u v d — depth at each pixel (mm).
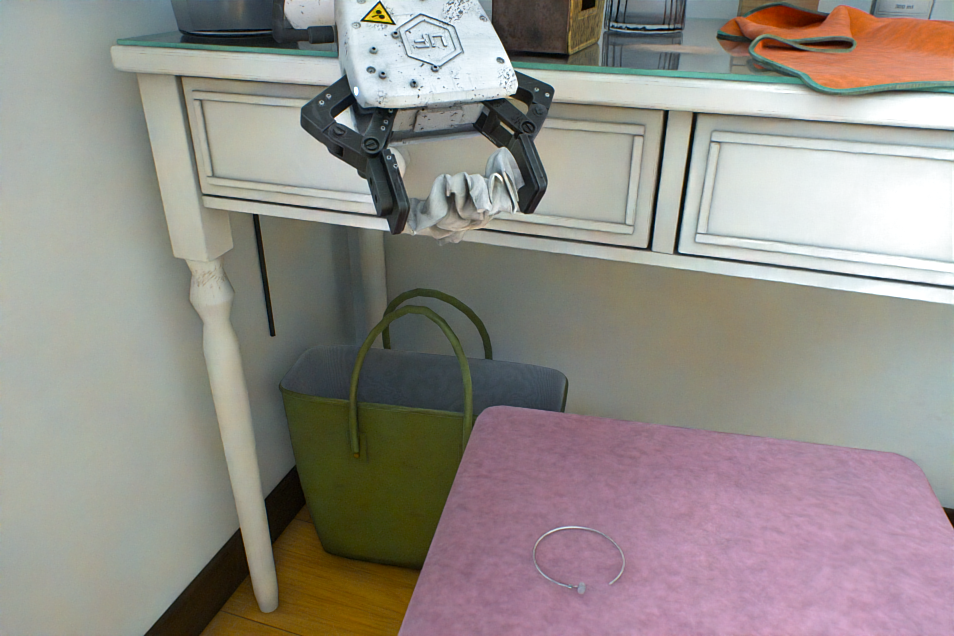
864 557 479
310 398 940
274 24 444
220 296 773
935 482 1075
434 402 1077
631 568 469
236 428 852
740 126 526
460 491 538
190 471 913
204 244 734
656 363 1135
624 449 580
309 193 665
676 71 509
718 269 582
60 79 650
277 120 647
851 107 479
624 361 1152
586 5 650
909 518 512
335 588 1041
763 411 1113
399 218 412
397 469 966
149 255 788
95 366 740
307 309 1126
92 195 703
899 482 546
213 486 964
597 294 1116
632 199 572
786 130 518
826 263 550
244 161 677
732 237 561
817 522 508
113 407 772
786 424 1110
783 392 1089
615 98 524
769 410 1109
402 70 426
